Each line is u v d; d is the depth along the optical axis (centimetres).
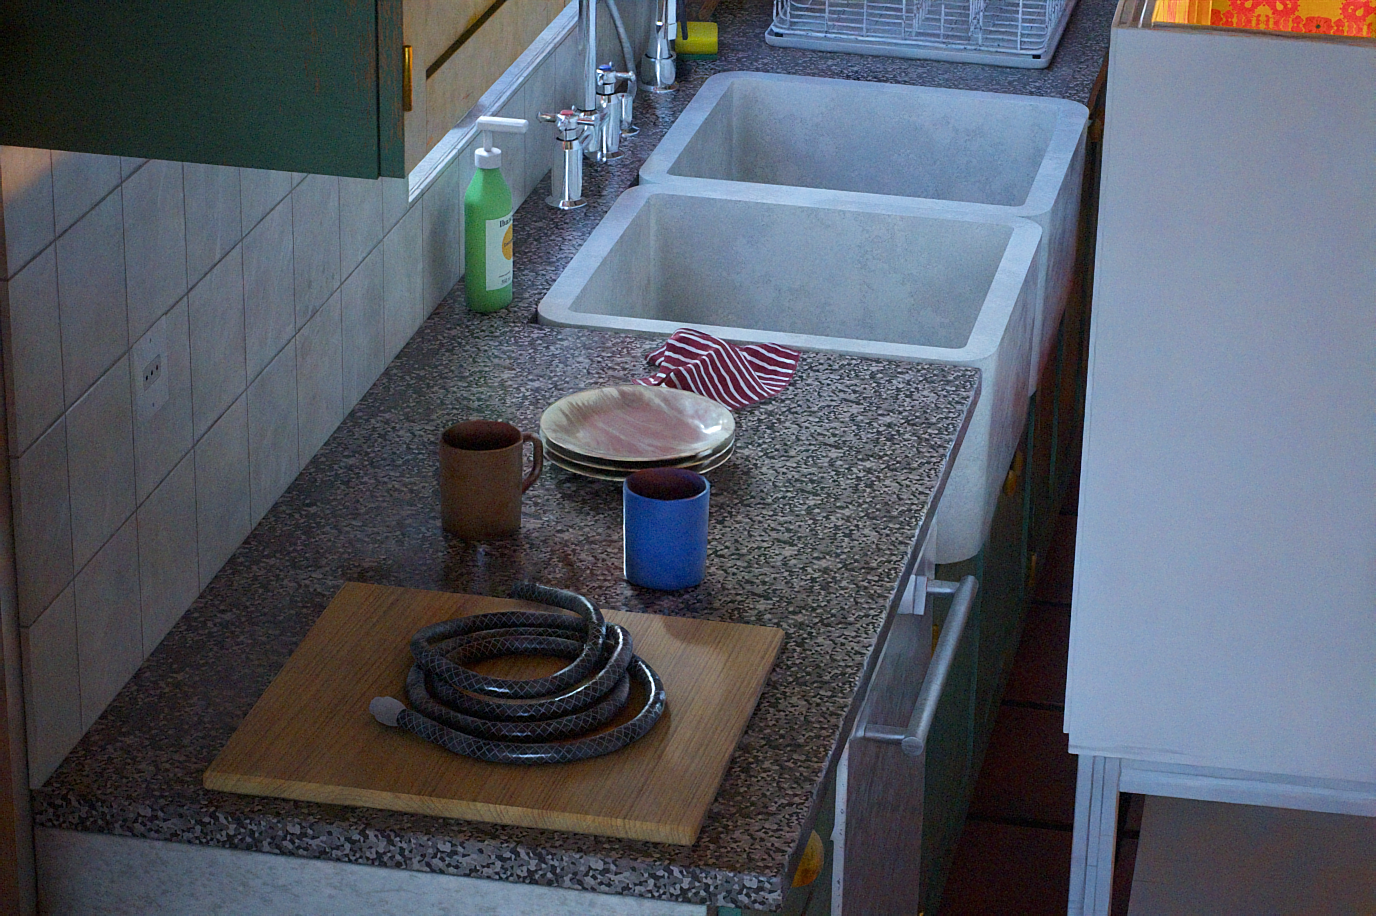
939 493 369.5
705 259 450.2
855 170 496.8
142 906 302.0
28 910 302.2
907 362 398.3
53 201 288.9
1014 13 530.4
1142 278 335.8
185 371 325.0
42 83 274.1
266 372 348.6
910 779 400.4
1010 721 518.9
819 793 306.4
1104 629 350.5
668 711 313.3
